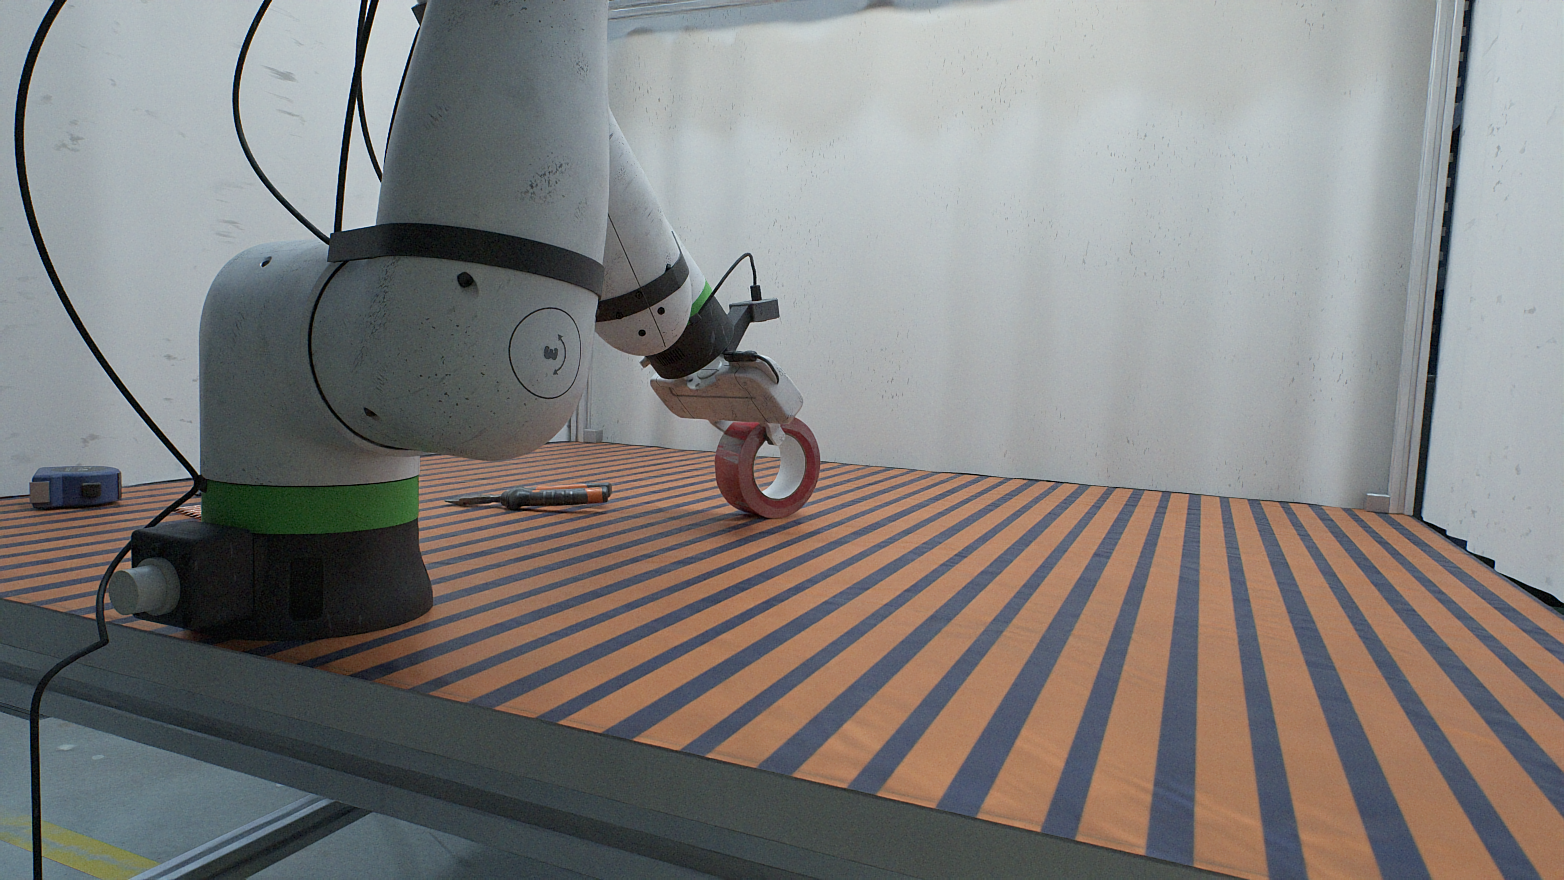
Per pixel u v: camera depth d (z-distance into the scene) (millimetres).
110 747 2113
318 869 1664
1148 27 1562
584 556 895
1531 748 518
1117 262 1602
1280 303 1516
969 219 1705
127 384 1177
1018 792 436
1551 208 964
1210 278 1559
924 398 1751
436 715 525
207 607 576
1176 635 712
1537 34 1069
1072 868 396
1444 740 524
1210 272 1559
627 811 492
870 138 1753
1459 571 1011
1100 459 1634
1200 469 1581
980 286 1709
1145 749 493
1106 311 1614
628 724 496
